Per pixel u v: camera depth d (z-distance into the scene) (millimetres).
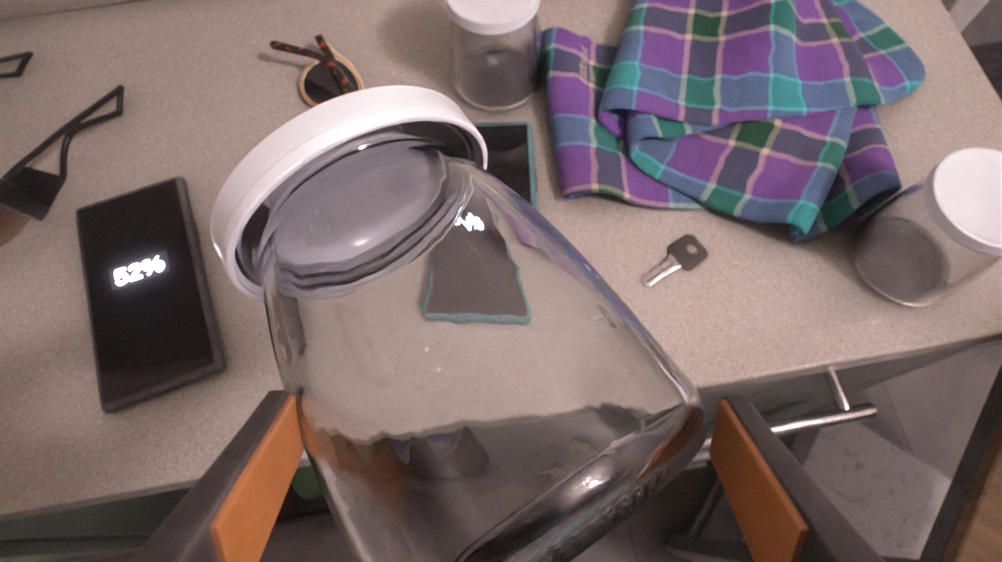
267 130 445
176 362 366
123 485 350
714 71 428
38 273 403
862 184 381
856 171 394
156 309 380
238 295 395
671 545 1089
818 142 404
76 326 388
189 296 383
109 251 396
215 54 474
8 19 491
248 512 83
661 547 1149
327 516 1142
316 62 458
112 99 458
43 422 365
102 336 374
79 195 426
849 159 408
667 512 1172
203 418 364
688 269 395
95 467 354
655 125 415
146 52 476
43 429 363
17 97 460
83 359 379
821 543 73
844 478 955
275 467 93
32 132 447
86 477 352
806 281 393
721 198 405
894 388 1259
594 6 487
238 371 375
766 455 89
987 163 326
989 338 389
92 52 476
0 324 389
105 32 484
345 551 1154
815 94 416
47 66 472
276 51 474
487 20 371
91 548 877
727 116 417
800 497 80
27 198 393
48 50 478
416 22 483
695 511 1172
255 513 86
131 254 395
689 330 381
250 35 481
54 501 347
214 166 433
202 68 468
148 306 381
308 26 483
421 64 467
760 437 93
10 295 397
